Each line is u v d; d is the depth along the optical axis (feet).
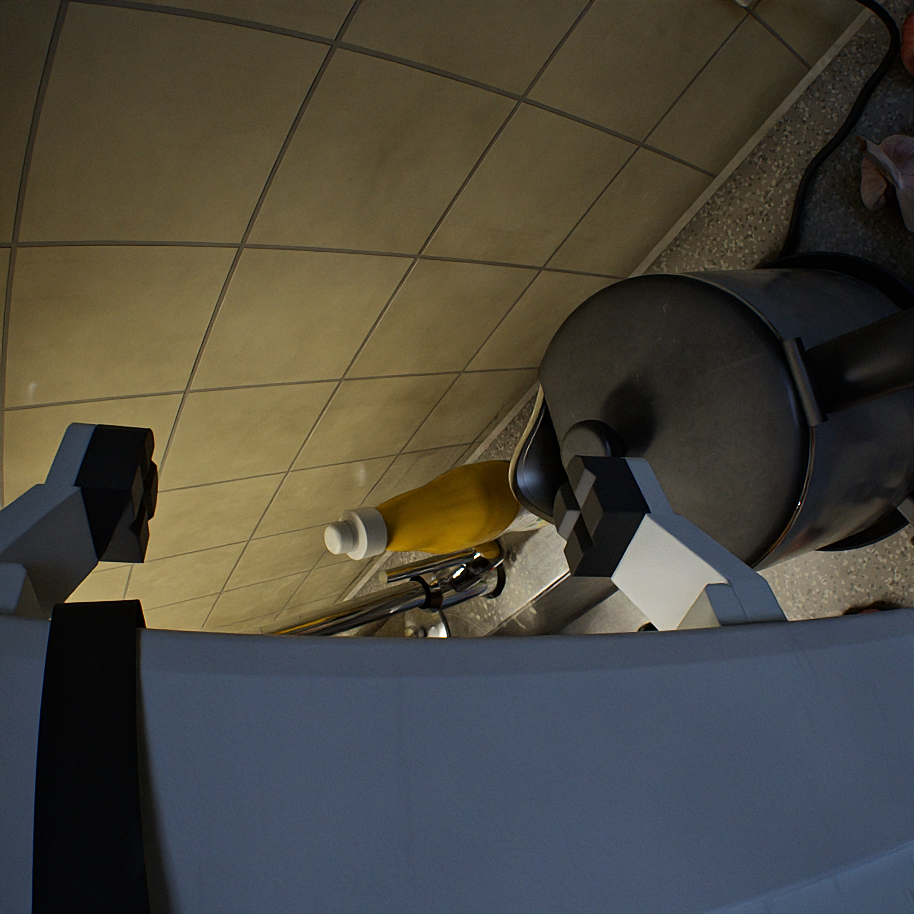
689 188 1.375
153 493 0.375
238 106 0.731
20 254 0.722
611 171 1.202
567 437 0.795
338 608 1.683
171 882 0.165
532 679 0.252
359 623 1.711
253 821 0.187
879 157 0.973
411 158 0.950
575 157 1.121
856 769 0.243
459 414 1.773
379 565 2.496
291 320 1.128
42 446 1.037
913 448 0.941
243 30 0.645
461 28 0.784
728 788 0.229
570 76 0.946
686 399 0.744
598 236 1.374
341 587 2.532
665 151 1.222
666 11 0.898
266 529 1.774
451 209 1.091
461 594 1.910
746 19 0.977
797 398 0.669
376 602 1.750
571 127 1.049
